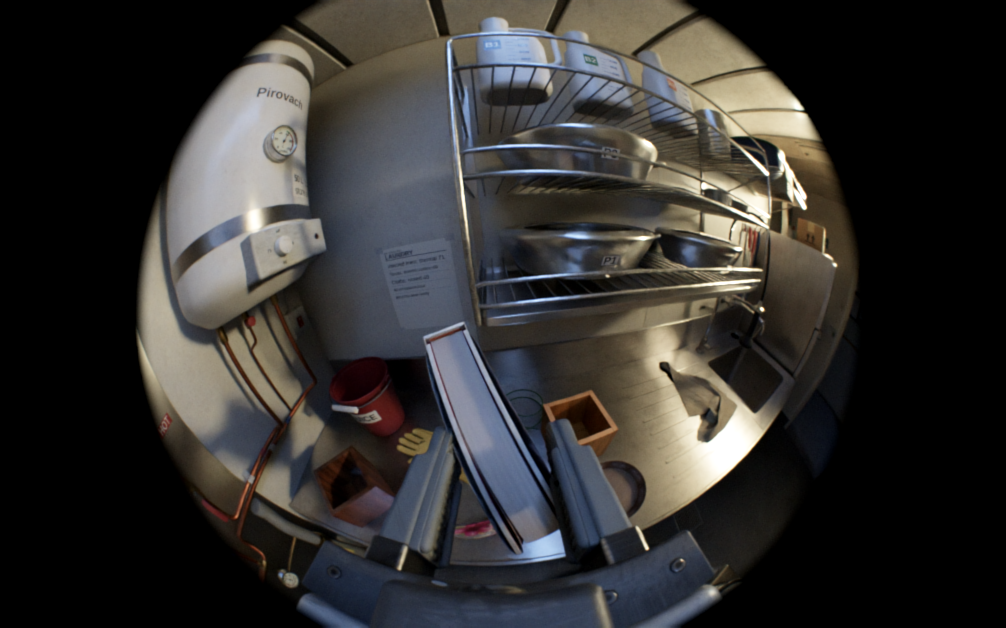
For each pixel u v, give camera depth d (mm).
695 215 500
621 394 626
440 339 120
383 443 522
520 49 150
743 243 540
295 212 223
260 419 274
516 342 682
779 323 430
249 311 312
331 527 216
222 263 101
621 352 725
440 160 426
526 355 692
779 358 413
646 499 291
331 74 188
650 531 532
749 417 322
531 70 176
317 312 582
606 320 669
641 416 526
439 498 53
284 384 418
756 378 529
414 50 227
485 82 195
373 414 487
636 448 434
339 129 327
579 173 210
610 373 726
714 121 180
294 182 202
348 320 607
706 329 732
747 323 690
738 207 266
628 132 194
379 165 409
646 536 513
